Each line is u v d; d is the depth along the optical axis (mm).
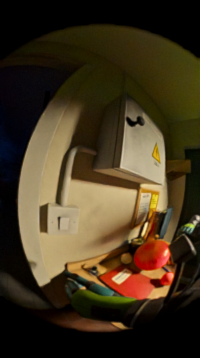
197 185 748
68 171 231
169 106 721
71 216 223
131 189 425
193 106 469
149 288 113
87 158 288
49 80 547
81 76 223
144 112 276
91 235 303
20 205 162
